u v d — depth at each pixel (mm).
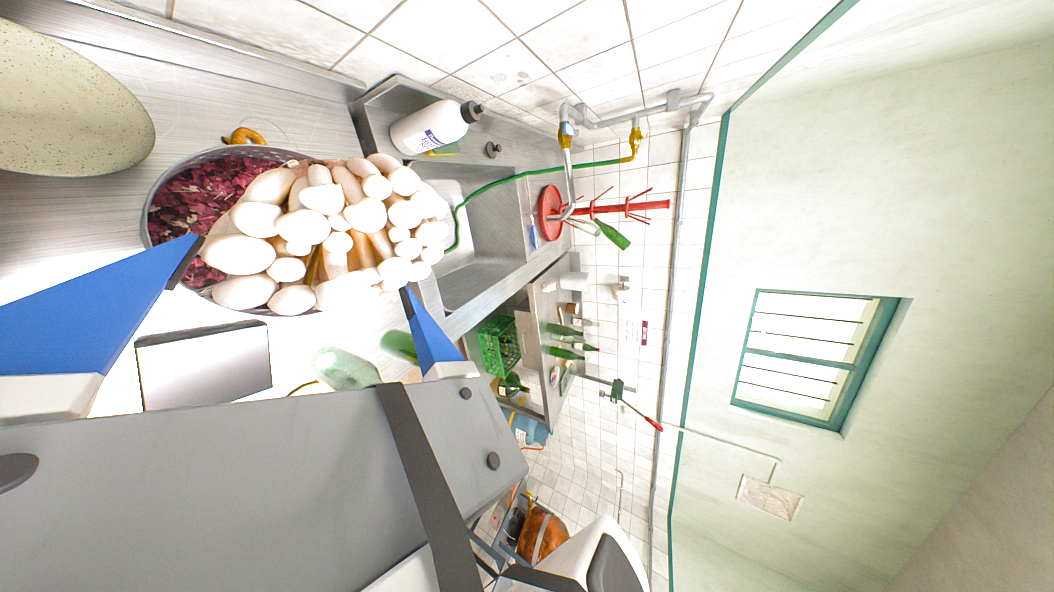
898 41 563
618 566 75
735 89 731
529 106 635
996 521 1004
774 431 1429
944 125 811
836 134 930
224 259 96
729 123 1065
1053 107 714
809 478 1425
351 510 57
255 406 60
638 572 79
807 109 943
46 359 51
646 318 1570
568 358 1706
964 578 1090
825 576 1592
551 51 399
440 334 151
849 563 1484
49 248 233
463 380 117
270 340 372
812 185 1007
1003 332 900
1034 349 879
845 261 1038
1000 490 998
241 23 264
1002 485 994
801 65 628
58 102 196
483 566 1750
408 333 586
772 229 1118
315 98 404
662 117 956
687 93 707
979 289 892
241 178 268
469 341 1742
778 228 1106
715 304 1346
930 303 962
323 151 418
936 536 1201
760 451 1513
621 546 83
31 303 56
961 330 947
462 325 726
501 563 1484
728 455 1631
